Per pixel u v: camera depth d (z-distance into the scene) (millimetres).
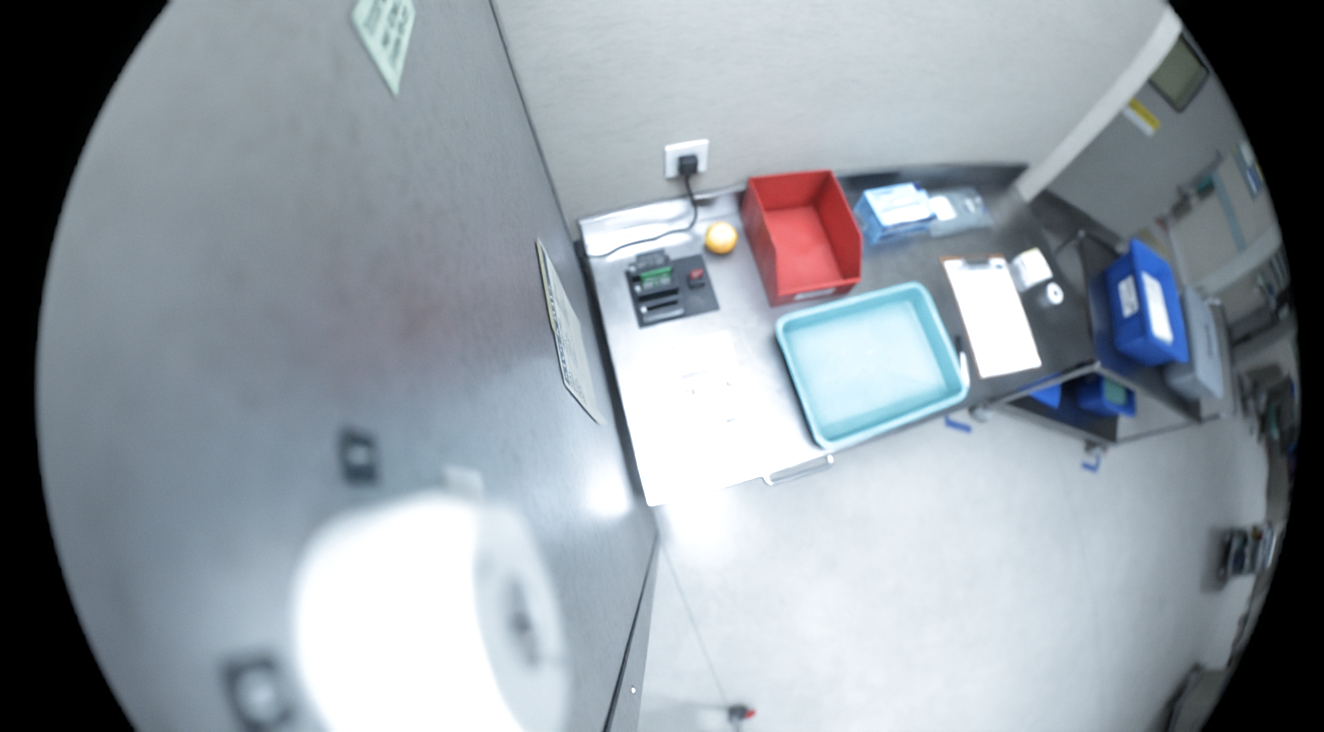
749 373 897
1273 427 1483
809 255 959
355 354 83
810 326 915
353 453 74
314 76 69
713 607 1657
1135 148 1234
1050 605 1609
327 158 77
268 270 57
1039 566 1661
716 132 741
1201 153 896
